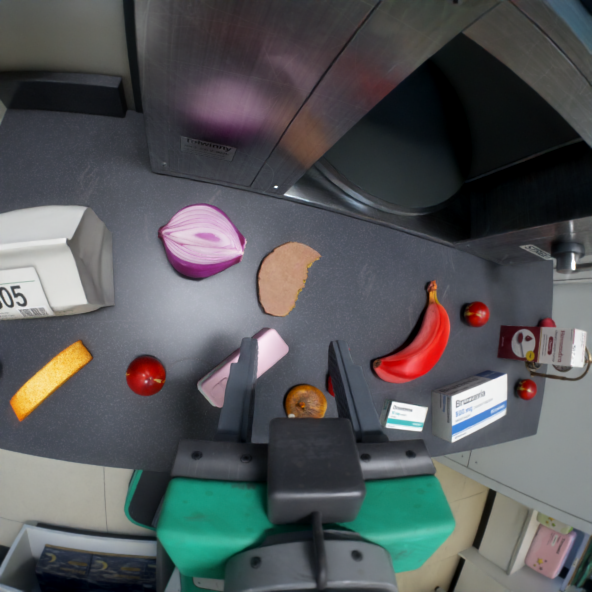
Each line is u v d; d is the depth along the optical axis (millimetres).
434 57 416
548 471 624
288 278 350
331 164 351
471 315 433
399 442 135
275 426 115
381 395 405
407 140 392
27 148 261
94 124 288
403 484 114
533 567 1356
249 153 260
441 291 444
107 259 286
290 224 366
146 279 311
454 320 453
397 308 415
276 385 357
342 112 189
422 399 429
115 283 300
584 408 577
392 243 414
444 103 425
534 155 316
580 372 607
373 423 159
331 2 105
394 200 380
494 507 1703
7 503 887
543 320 529
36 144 265
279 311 346
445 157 417
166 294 318
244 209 348
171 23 119
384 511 103
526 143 339
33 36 167
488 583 1409
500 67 348
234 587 80
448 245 443
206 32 127
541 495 621
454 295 453
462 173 428
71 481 1005
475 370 470
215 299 336
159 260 316
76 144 282
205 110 199
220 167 292
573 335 367
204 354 330
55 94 241
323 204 366
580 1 120
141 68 152
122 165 301
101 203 294
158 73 158
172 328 320
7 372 255
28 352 265
